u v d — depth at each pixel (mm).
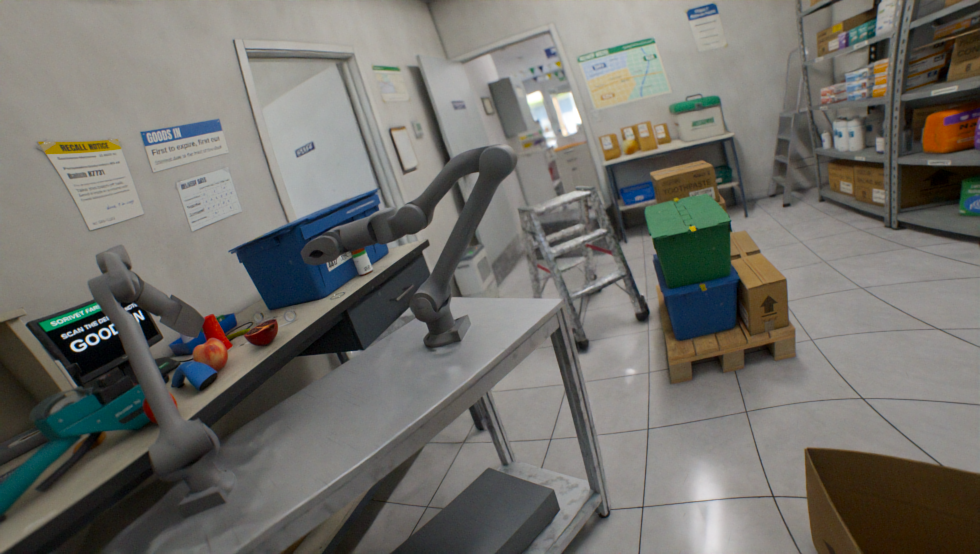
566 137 7308
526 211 2417
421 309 966
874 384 1224
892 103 1983
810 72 3045
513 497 1138
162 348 1271
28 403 919
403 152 3054
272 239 1268
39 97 1060
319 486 602
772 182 3448
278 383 1744
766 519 956
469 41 4089
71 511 528
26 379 890
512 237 4435
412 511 1516
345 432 750
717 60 3311
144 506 647
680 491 1170
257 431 837
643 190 3642
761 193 3564
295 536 551
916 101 2363
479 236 3704
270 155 1928
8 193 970
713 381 1620
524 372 2311
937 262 1741
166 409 616
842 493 797
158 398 617
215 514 574
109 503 581
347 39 2678
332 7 2559
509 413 1991
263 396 1651
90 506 543
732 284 1602
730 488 1090
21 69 1048
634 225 4168
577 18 3648
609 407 1764
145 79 1331
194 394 837
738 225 3171
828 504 694
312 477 631
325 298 1331
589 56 3750
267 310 1465
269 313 1404
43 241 1002
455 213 3688
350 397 885
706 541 965
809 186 3348
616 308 2646
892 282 1692
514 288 3647
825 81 3029
